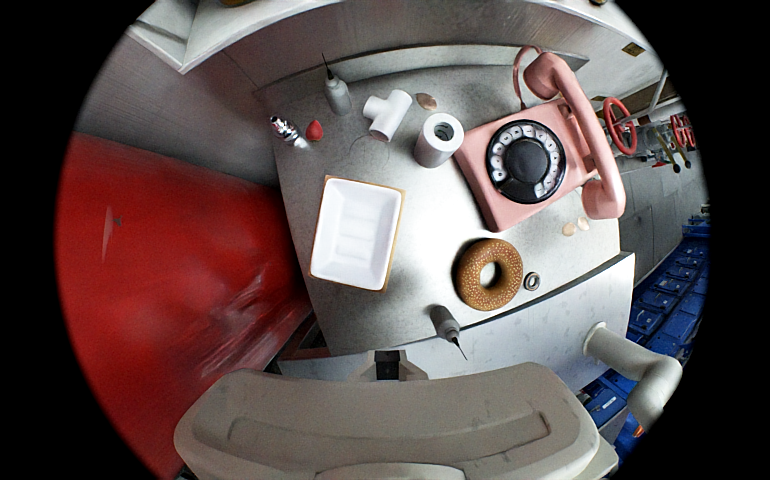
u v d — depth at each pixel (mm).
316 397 86
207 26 63
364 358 424
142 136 168
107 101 82
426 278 279
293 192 273
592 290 412
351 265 253
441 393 87
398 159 269
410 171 270
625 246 1146
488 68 256
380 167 270
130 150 104
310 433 64
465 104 262
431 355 423
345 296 282
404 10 151
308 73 216
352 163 270
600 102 384
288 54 178
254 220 253
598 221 271
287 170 271
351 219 253
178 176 152
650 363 200
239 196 249
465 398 81
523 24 162
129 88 94
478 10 149
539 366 91
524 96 259
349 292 281
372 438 64
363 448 59
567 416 52
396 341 286
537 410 62
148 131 168
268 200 334
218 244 170
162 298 94
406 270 279
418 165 269
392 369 133
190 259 130
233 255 188
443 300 281
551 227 273
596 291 412
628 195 1115
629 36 57
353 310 283
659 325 684
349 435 64
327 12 136
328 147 268
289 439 60
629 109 307
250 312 196
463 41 207
